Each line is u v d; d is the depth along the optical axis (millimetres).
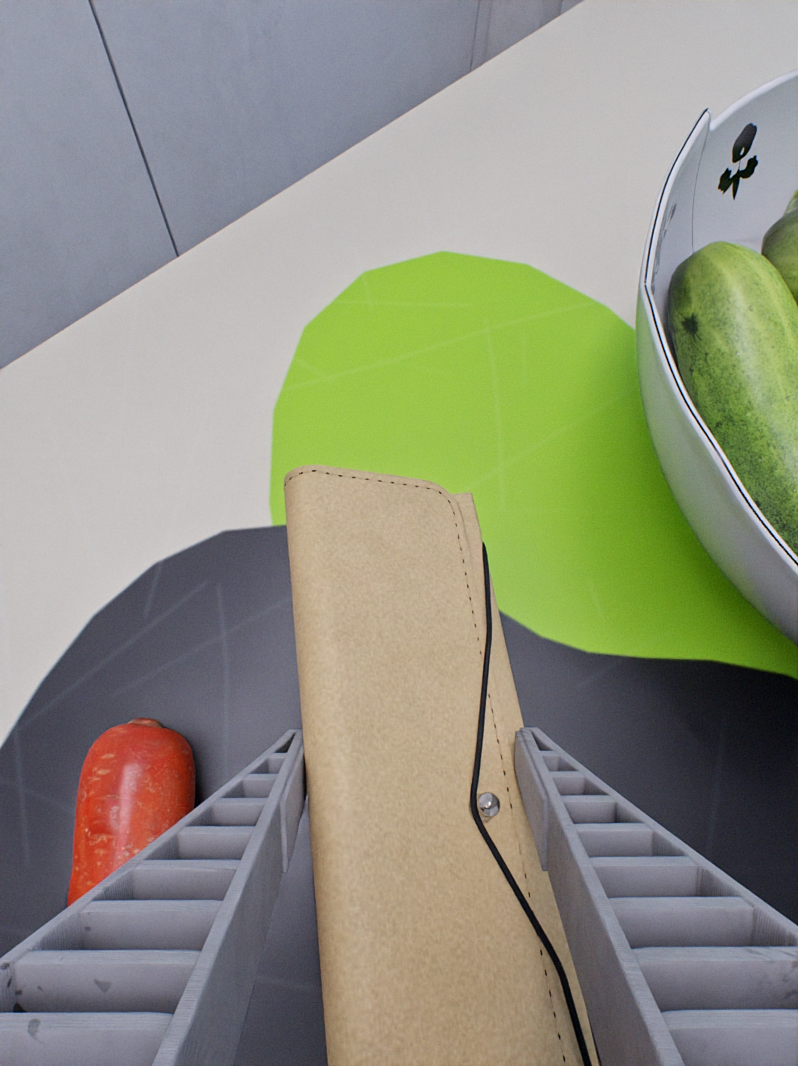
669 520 329
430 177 404
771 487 258
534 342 364
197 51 739
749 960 85
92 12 643
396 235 387
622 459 340
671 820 280
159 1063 71
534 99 432
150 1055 76
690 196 283
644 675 301
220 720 288
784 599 209
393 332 363
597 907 95
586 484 334
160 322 360
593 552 321
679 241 292
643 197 405
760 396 256
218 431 338
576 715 294
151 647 298
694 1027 75
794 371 255
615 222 397
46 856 267
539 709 294
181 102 767
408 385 351
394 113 1013
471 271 380
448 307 370
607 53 450
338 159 407
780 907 269
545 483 334
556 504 330
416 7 903
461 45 1010
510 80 437
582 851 109
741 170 302
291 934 260
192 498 324
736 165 298
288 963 257
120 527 317
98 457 330
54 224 764
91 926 96
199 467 330
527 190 403
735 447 266
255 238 383
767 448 257
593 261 386
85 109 700
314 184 399
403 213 393
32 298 811
